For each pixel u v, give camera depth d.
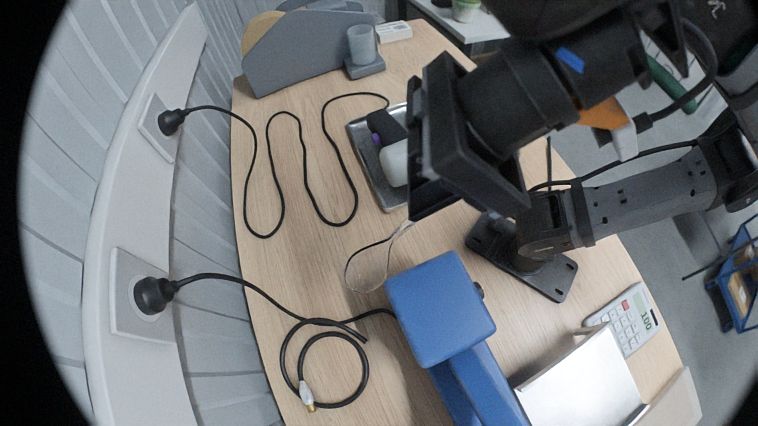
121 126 0.226
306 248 0.425
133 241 0.196
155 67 0.298
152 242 0.230
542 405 0.247
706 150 0.173
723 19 0.054
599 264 0.396
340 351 0.346
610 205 0.245
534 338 0.347
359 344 0.349
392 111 0.568
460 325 0.257
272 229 0.442
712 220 1.297
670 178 0.204
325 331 0.361
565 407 0.241
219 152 0.594
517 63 0.118
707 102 1.769
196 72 0.524
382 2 1.359
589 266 0.396
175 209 0.342
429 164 0.134
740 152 0.141
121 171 0.200
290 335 0.349
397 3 1.399
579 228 0.255
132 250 0.191
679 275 1.138
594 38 0.094
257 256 0.417
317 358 0.340
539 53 0.110
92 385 0.082
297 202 0.468
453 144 0.124
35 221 0.080
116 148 0.206
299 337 0.355
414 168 0.186
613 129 0.145
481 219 0.434
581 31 0.097
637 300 0.340
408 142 0.158
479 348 0.291
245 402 0.299
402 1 1.284
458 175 0.134
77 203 0.141
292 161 0.514
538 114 0.126
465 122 0.141
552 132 1.686
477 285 0.316
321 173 0.498
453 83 0.154
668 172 0.208
